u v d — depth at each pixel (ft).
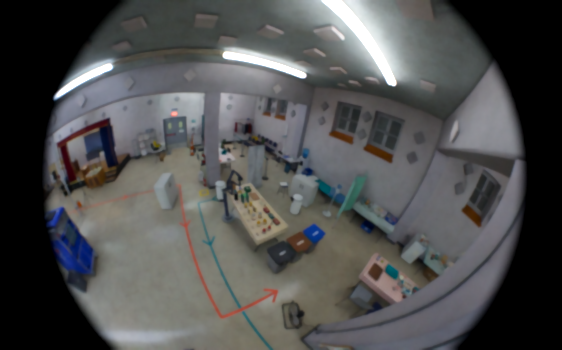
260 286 7.046
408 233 10.022
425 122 7.313
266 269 8.250
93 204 5.267
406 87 5.318
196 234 9.306
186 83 8.023
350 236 11.936
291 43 5.090
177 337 2.264
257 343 3.617
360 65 5.626
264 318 5.153
